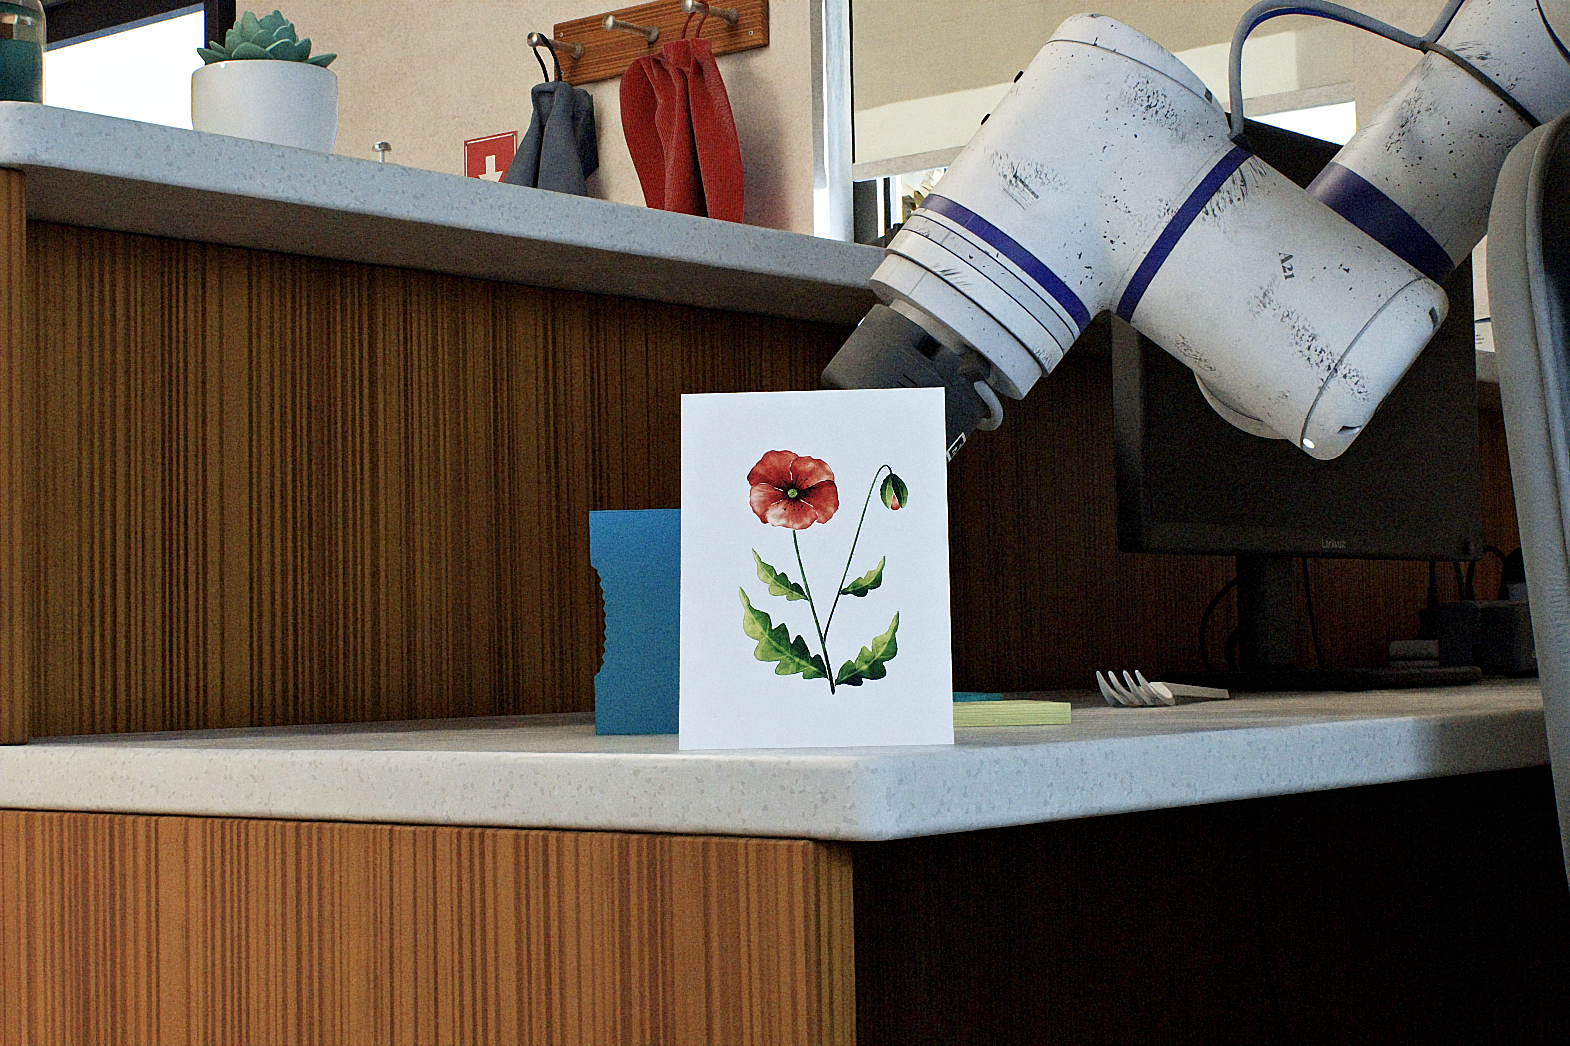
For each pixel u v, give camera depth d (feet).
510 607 5.597
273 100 4.890
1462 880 8.738
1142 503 5.993
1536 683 6.657
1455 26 4.501
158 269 4.932
